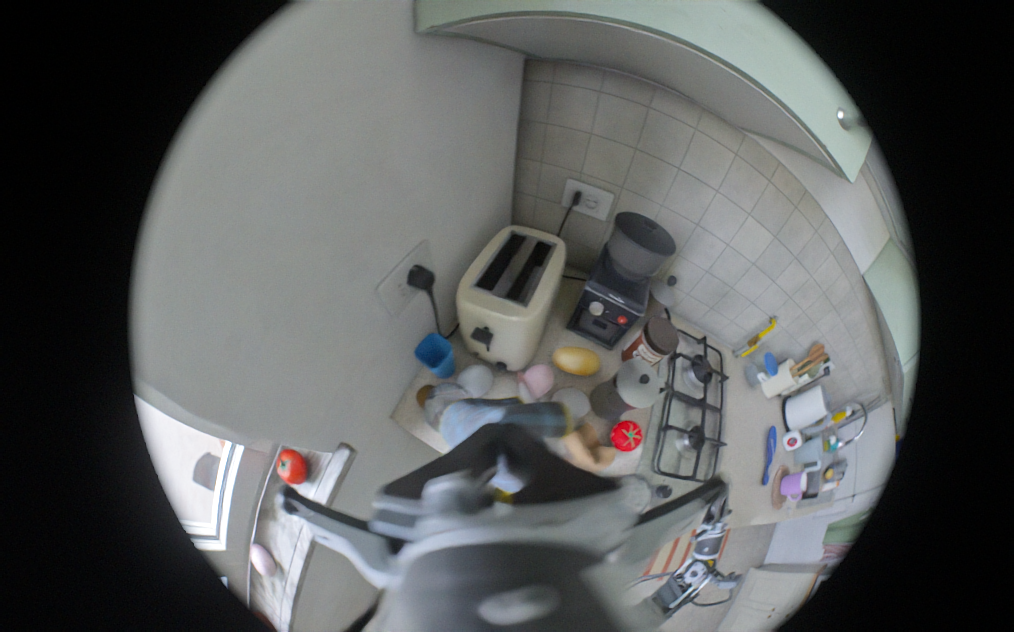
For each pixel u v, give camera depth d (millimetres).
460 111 238
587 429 411
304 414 190
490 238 563
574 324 555
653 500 343
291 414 167
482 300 356
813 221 175
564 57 214
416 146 215
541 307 361
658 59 98
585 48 139
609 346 530
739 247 363
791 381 378
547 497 60
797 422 358
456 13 60
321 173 124
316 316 188
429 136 223
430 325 460
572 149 401
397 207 246
